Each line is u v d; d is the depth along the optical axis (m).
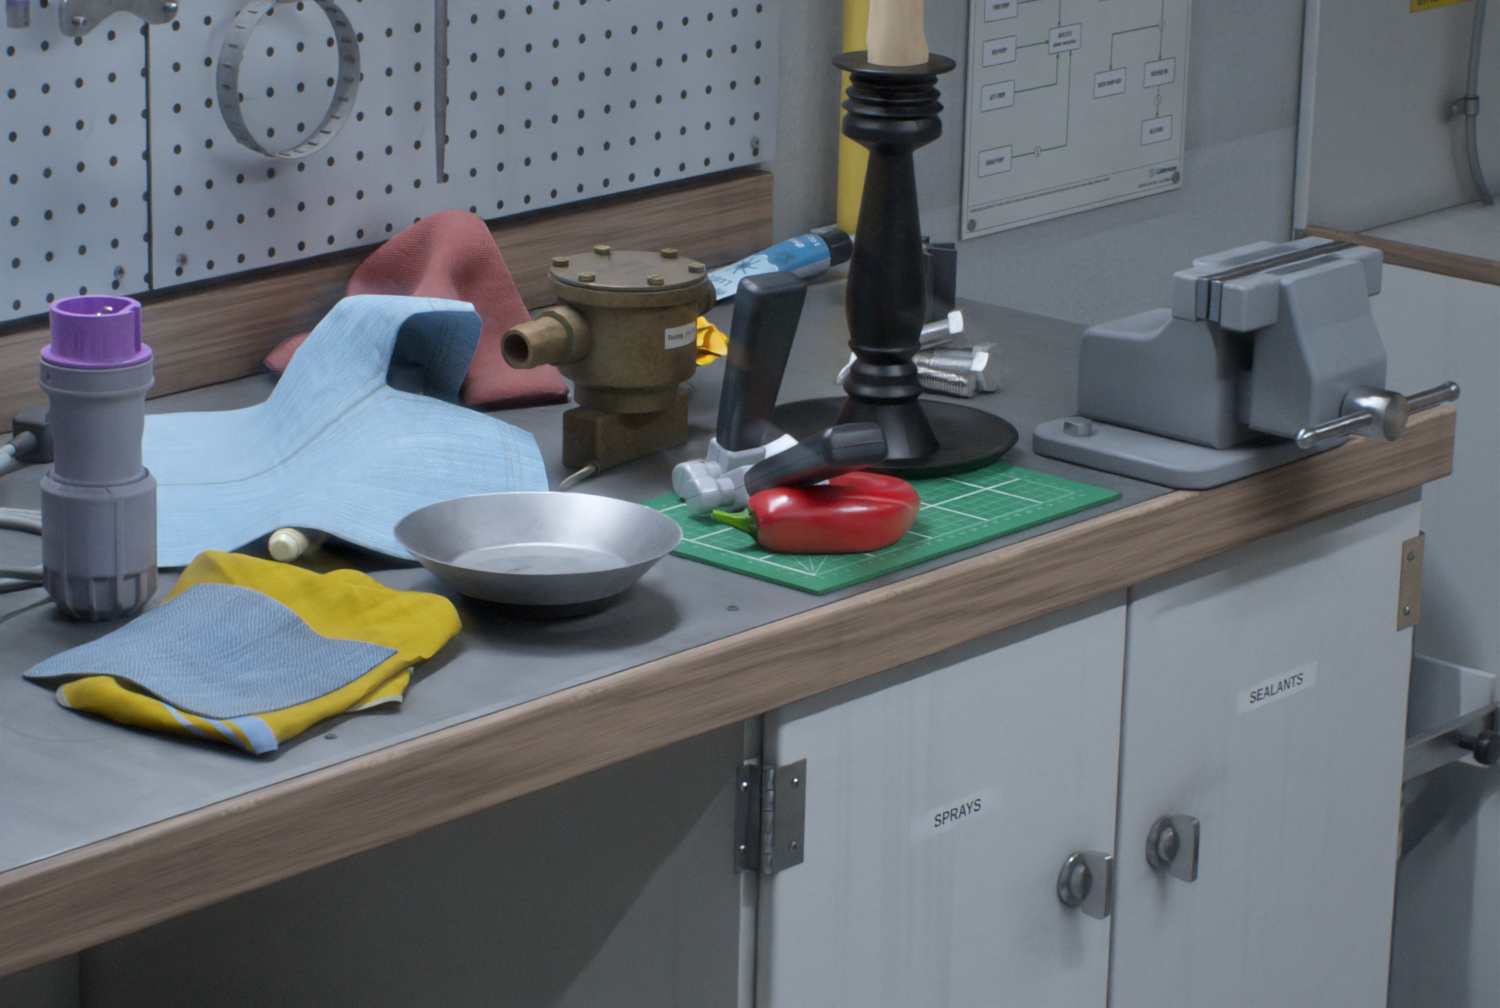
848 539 2.409
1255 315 2.533
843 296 3.009
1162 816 2.630
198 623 2.223
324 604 2.247
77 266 2.636
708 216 3.064
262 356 2.769
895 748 2.417
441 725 2.137
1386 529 2.757
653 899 2.411
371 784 2.086
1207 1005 2.713
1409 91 3.710
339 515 2.389
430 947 2.542
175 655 2.186
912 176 2.576
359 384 2.528
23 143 2.585
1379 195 3.708
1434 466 2.758
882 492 2.425
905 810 2.435
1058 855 2.557
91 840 1.976
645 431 2.600
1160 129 3.471
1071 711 2.537
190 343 2.720
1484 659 3.600
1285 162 3.620
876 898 2.432
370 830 2.092
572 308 2.556
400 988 2.567
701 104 3.031
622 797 2.412
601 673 2.219
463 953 2.524
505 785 2.159
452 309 2.504
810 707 2.352
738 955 2.376
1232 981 2.729
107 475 2.255
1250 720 2.683
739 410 2.488
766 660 2.293
